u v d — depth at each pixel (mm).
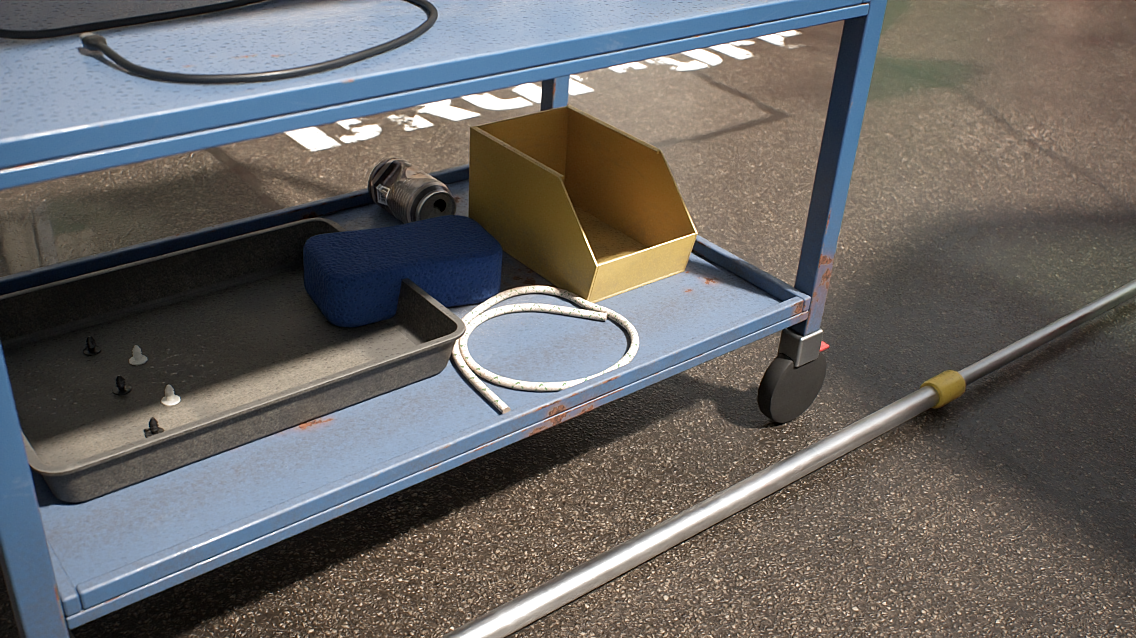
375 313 1142
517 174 1250
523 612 997
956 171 2036
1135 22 3027
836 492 1220
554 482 1207
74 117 705
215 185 1803
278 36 871
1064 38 2848
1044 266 1724
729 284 1279
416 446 988
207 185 1801
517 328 1170
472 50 869
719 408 1345
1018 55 2695
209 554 850
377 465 934
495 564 1094
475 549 1110
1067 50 2756
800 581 1098
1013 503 1222
